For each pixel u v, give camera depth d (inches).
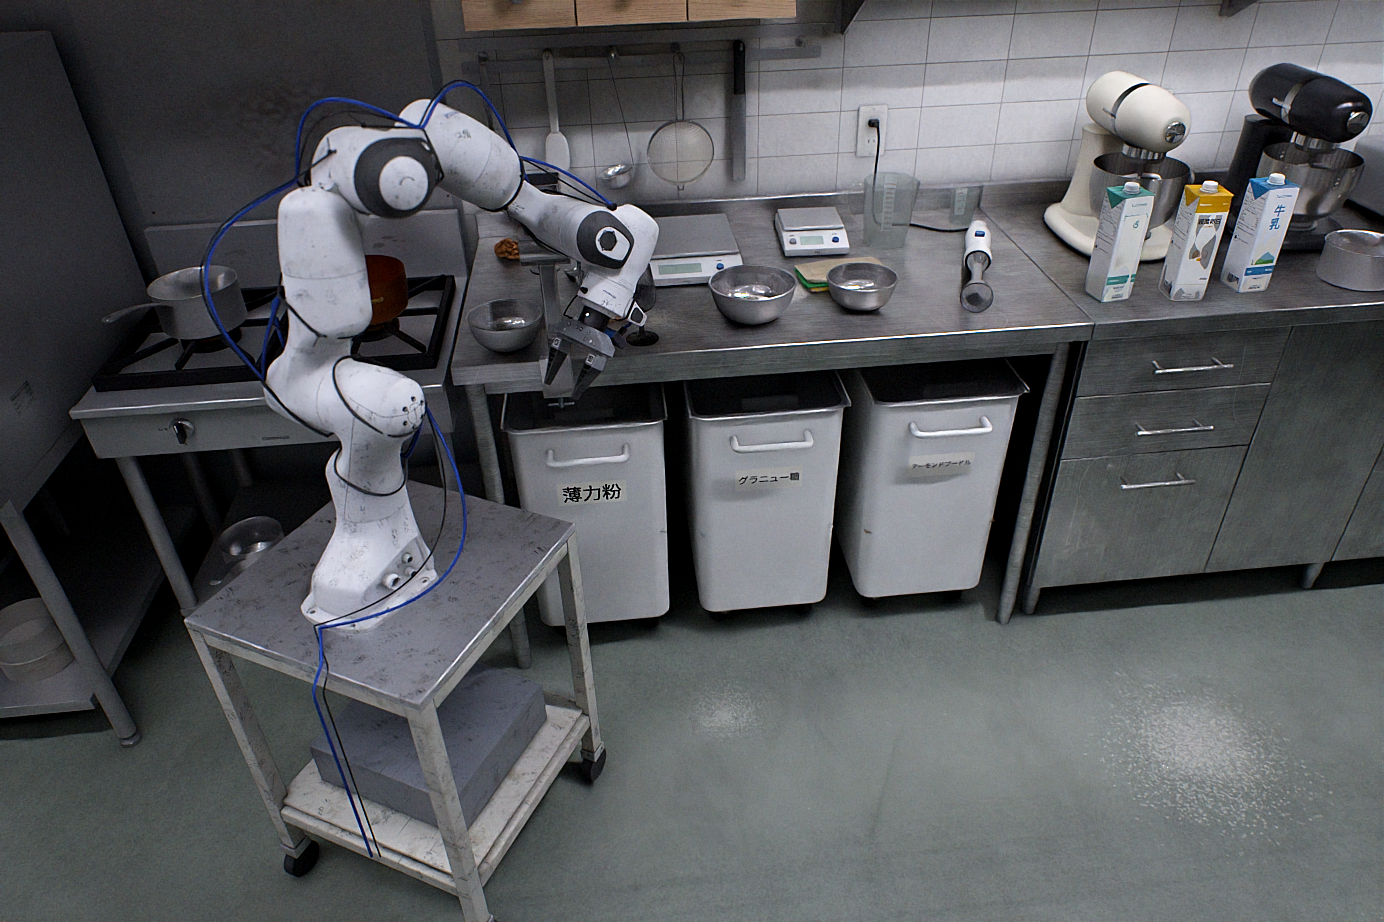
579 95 88.14
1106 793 79.02
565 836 76.88
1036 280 82.30
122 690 90.83
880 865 74.17
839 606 98.02
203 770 83.00
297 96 85.59
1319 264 81.34
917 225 92.97
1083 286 81.09
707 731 85.24
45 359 75.11
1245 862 73.67
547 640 94.98
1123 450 83.59
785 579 90.81
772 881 73.27
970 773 80.94
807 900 71.95
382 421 52.94
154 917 72.02
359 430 53.67
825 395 87.28
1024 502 86.85
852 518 92.92
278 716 87.78
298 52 83.60
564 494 82.35
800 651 92.97
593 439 79.48
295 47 83.36
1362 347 80.11
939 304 78.86
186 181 88.67
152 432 77.67
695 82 88.57
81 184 82.28
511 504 112.92
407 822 68.28
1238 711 85.72
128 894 73.61
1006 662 91.19
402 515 59.81
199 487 103.07
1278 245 77.26
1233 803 77.97
